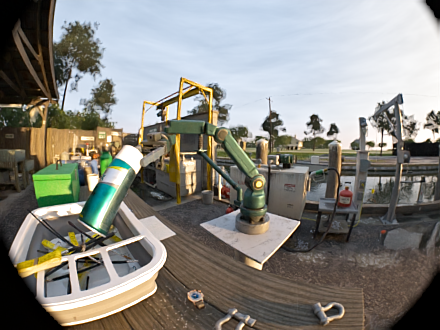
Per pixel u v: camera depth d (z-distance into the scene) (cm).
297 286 17.7
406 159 91.8
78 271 9.2
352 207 121.8
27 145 171.6
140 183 364.7
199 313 12.8
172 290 17.3
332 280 63.1
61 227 17.1
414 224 62.6
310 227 159.8
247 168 51.6
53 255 5.3
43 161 215.2
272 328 9.1
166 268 23.6
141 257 19.5
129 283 9.4
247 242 43.6
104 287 7.0
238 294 17.9
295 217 140.0
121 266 17.1
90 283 10.0
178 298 15.6
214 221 59.7
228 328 10.0
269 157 167.2
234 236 47.8
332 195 199.4
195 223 186.7
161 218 48.3
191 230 166.6
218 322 10.7
